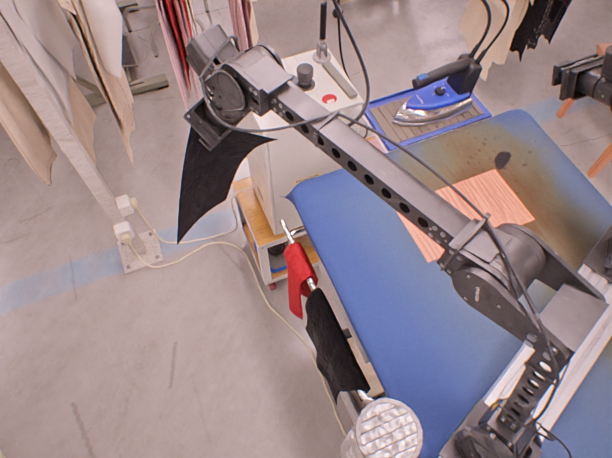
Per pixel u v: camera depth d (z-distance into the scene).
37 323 1.988
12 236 2.206
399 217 1.197
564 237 1.166
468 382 0.987
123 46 2.751
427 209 0.513
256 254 2.042
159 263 2.132
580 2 3.112
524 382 0.582
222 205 2.293
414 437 0.750
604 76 0.869
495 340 1.033
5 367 1.894
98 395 1.838
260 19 3.027
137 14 3.056
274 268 1.958
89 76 2.759
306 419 1.792
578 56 2.840
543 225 1.184
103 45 1.538
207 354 1.919
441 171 1.271
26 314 2.009
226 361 1.905
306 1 3.123
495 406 0.737
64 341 1.948
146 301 2.038
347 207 1.212
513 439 0.691
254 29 1.779
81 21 1.490
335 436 1.761
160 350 1.928
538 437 0.767
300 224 1.715
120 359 1.910
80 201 2.306
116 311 2.015
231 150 0.976
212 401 1.826
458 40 2.918
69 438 1.759
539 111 2.609
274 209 1.569
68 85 1.851
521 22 2.395
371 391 1.769
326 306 1.166
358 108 1.304
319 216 1.191
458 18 3.028
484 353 1.018
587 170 2.398
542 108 2.620
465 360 1.011
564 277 0.486
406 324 1.051
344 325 1.981
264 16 3.043
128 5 3.022
